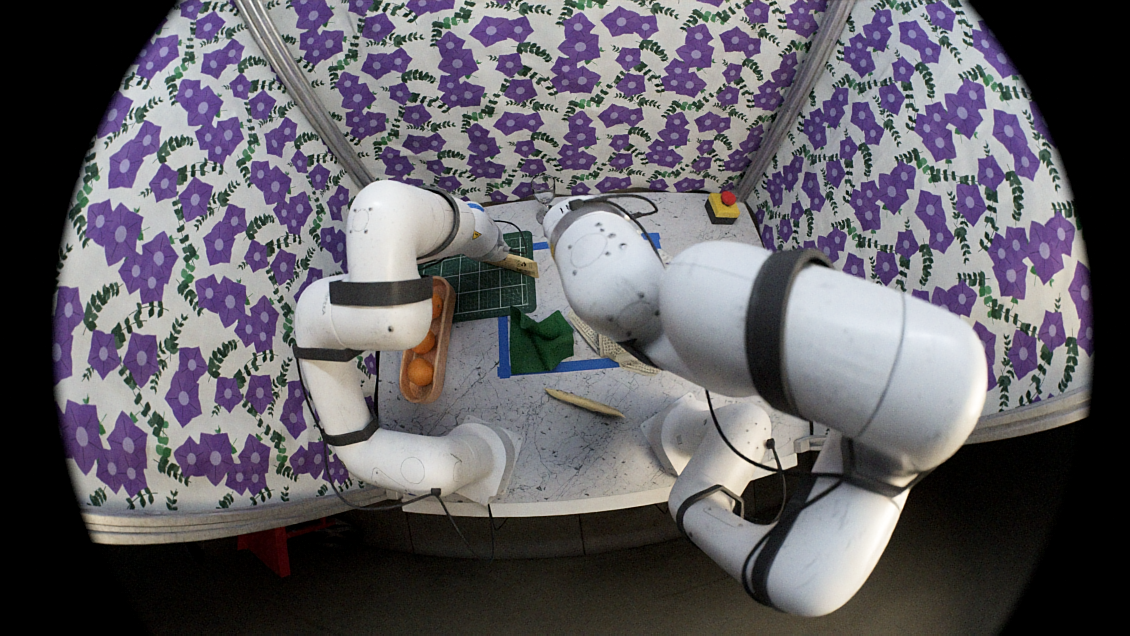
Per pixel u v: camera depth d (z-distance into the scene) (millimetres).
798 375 107
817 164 417
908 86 123
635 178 705
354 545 990
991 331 111
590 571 999
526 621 658
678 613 603
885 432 76
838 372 91
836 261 443
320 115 317
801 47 268
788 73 339
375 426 319
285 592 475
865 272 369
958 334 51
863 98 228
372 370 597
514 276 664
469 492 469
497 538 1211
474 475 395
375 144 466
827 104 323
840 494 112
